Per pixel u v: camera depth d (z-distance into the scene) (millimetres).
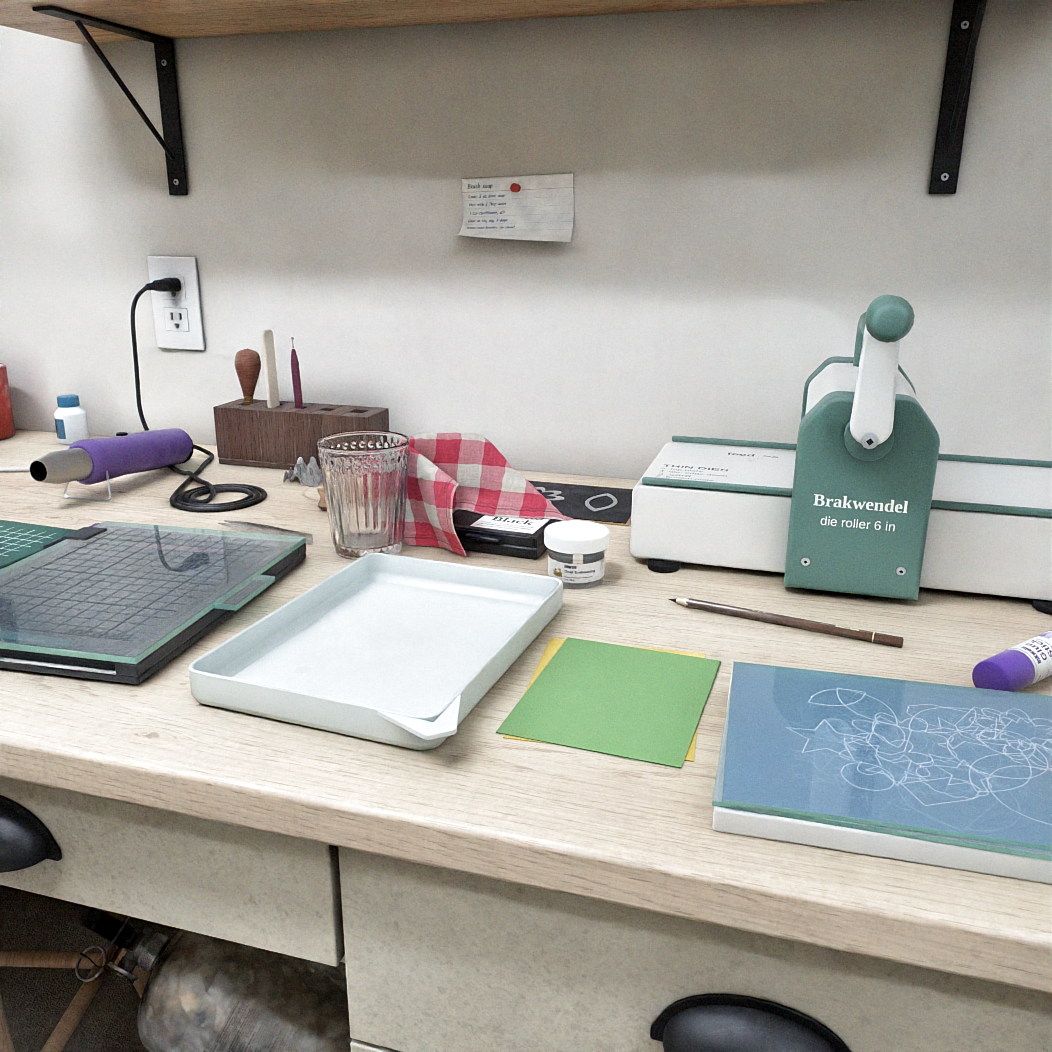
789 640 675
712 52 943
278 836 529
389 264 1106
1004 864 429
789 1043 454
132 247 1199
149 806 524
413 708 573
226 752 530
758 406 1031
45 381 1299
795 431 1027
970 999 434
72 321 1258
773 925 430
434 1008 533
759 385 1024
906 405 689
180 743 538
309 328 1160
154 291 1202
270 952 1086
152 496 1015
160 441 1077
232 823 509
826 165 943
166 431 1103
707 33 940
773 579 789
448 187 1060
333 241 1118
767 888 426
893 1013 448
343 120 1072
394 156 1067
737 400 1036
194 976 1044
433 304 1105
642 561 829
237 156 1122
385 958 532
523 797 490
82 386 1284
